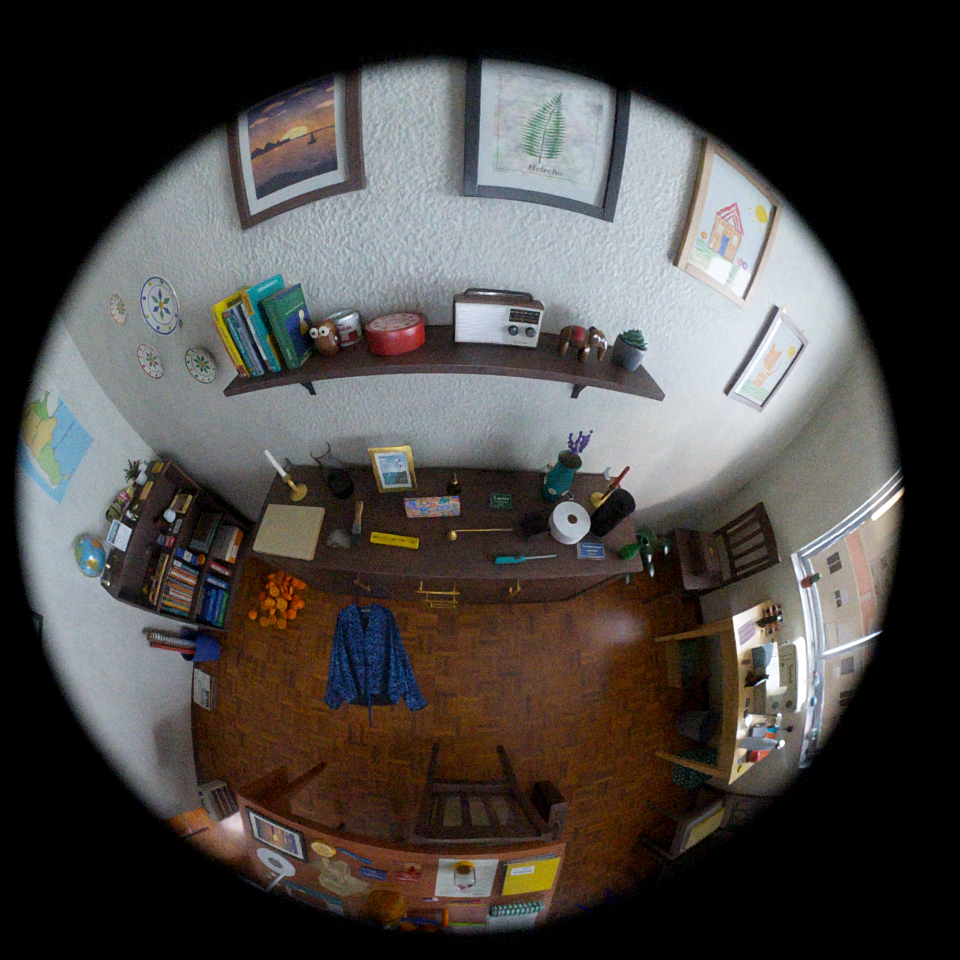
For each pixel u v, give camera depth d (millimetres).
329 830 341
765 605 719
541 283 461
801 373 356
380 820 694
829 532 404
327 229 329
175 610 882
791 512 677
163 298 297
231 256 306
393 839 600
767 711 336
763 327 329
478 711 1178
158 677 666
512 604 1536
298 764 858
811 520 522
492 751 1029
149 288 235
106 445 532
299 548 836
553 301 497
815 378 321
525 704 1192
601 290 447
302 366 480
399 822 699
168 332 396
